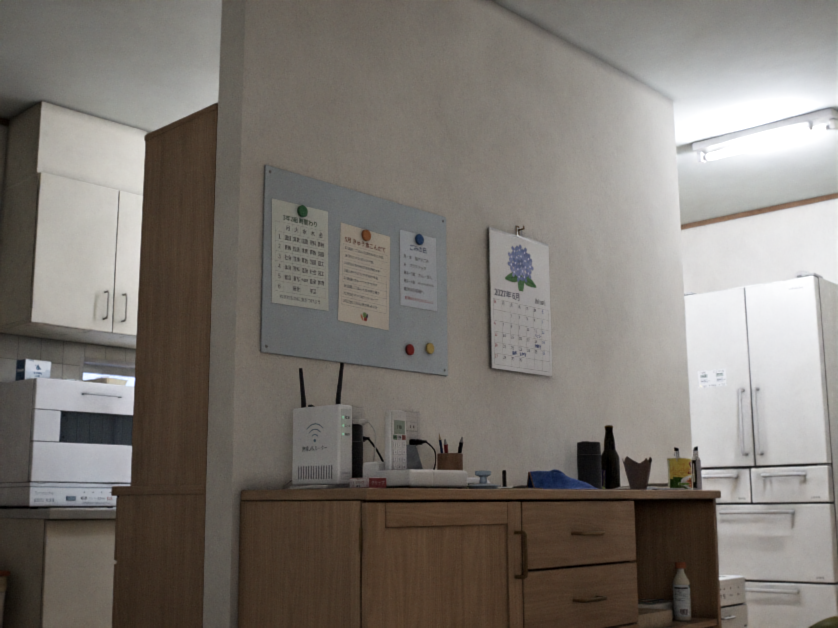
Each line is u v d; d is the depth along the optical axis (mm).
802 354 4972
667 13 3603
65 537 3905
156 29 3702
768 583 4942
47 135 4344
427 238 3094
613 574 2820
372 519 2183
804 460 4898
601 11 3589
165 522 2643
